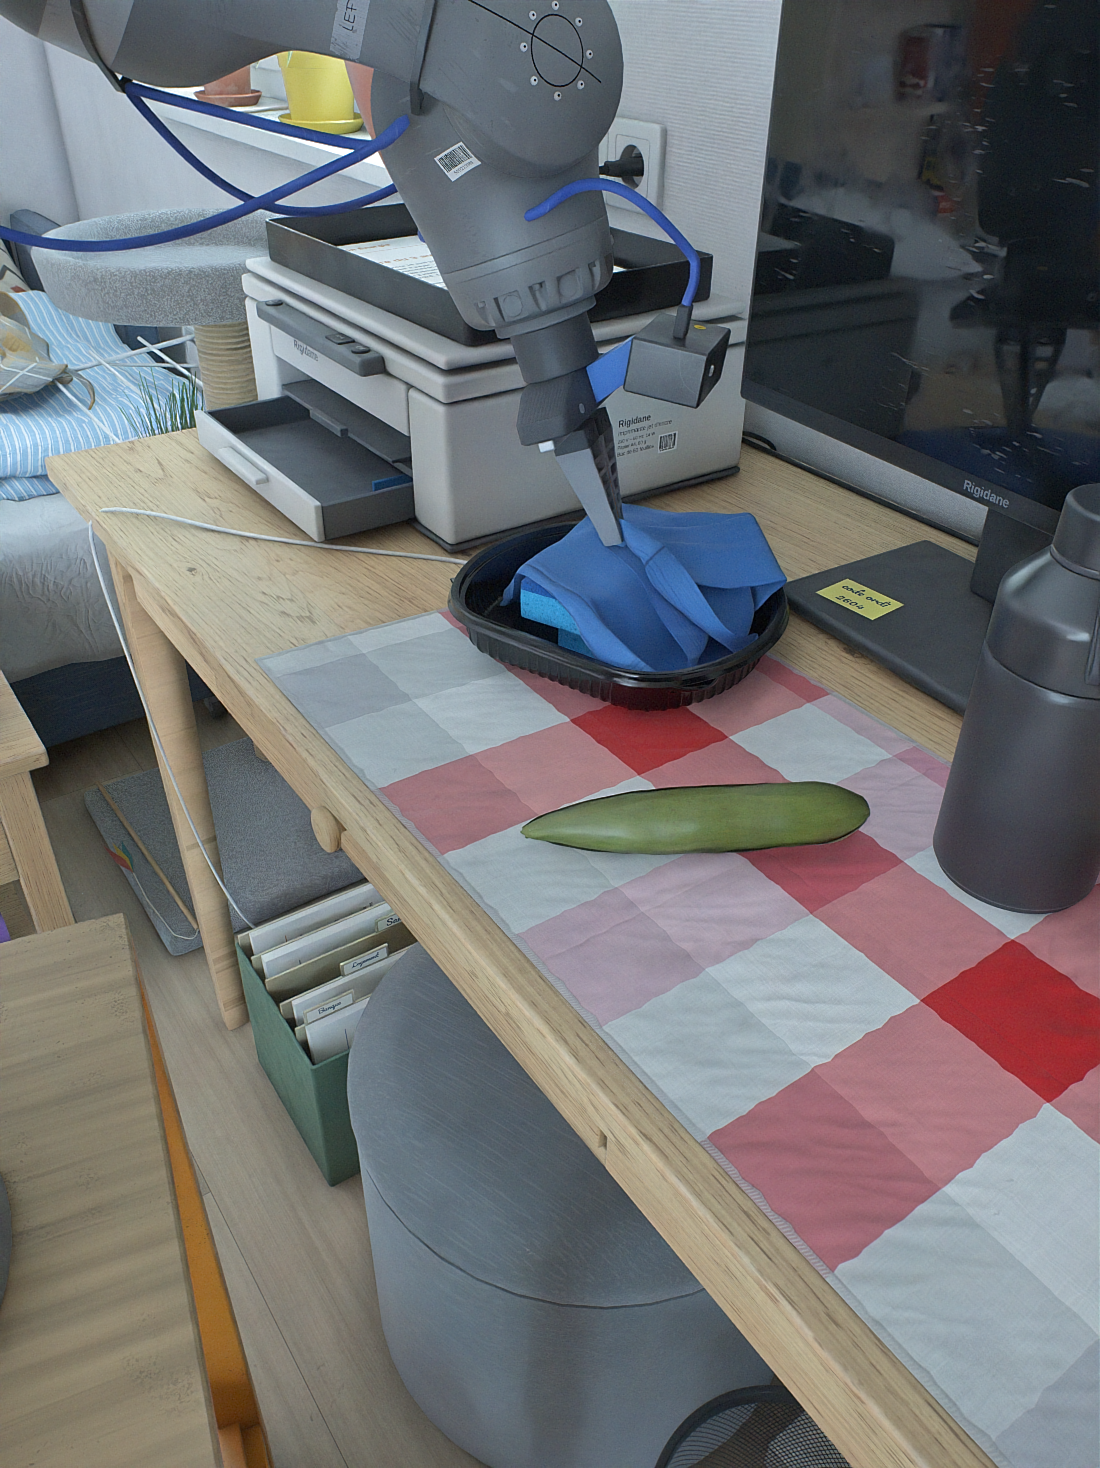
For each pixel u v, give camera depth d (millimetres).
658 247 967
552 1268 821
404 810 625
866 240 753
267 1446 960
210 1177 1270
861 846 604
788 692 727
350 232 1070
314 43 535
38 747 1202
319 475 978
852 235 762
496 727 691
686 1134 458
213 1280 811
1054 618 481
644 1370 893
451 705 711
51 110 2690
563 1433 948
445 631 787
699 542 765
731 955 538
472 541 887
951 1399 375
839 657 766
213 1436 425
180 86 572
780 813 571
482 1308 873
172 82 565
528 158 581
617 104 599
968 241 688
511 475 877
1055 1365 384
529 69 555
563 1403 920
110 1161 519
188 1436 424
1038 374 674
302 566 868
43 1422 428
